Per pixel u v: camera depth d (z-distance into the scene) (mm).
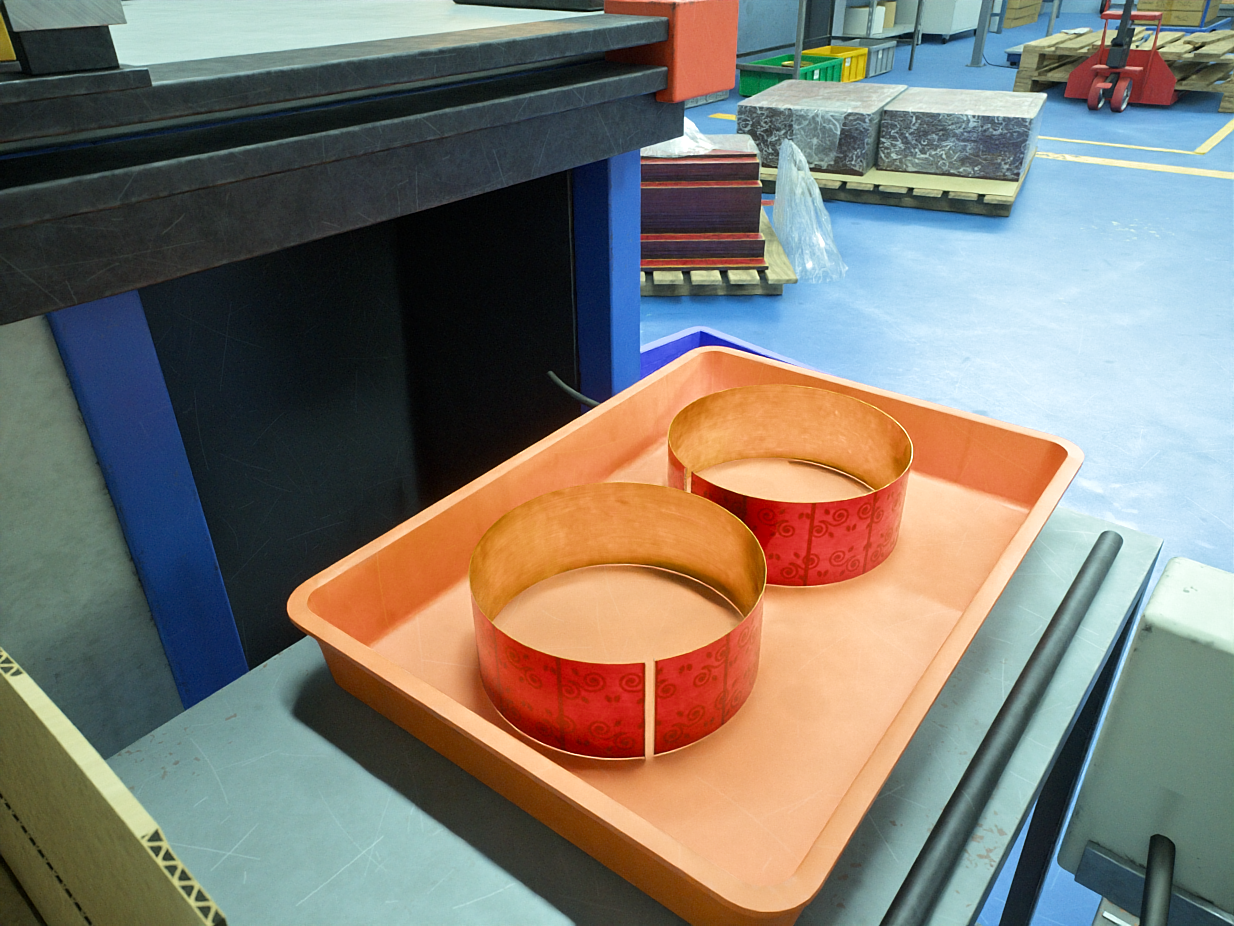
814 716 504
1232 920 473
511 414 996
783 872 423
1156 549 639
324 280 943
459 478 1113
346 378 1004
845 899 414
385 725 506
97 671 566
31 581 518
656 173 2887
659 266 2706
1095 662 543
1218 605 446
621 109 677
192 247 459
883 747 412
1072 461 626
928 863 413
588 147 662
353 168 516
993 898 1064
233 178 452
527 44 572
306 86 467
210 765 484
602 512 601
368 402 1038
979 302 2694
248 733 503
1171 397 2150
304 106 542
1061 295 2732
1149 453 1930
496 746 415
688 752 483
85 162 423
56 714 252
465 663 543
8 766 309
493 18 683
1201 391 2174
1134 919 852
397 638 563
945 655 463
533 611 583
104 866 254
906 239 3229
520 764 406
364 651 470
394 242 997
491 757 441
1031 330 2507
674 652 549
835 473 724
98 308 491
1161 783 471
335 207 515
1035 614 581
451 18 685
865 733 493
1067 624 551
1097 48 5325
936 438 701
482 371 998
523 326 925
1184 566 473
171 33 598
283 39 569
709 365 799
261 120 511
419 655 549
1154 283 2806
